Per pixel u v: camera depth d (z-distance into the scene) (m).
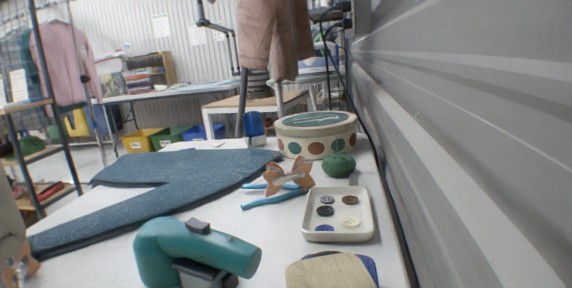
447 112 0.224
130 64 3.983
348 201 0.448
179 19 3.694
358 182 0.523
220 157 0.677
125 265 0.358
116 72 3.421
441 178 0.264
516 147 0.129
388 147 0.572
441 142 0.307
